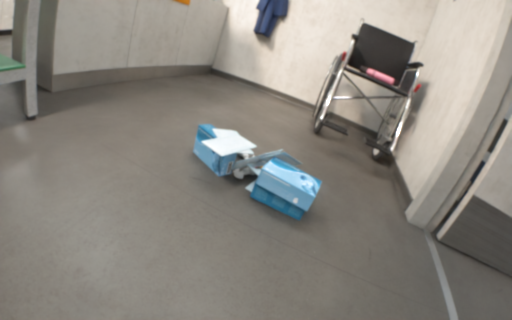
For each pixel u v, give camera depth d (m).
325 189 1.004
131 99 1.276
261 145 1.210
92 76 1.286
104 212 0.557
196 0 1.770
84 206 0.549
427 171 0.988
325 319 0.475
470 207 0.786
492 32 0.661
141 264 0.473
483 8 0.749
